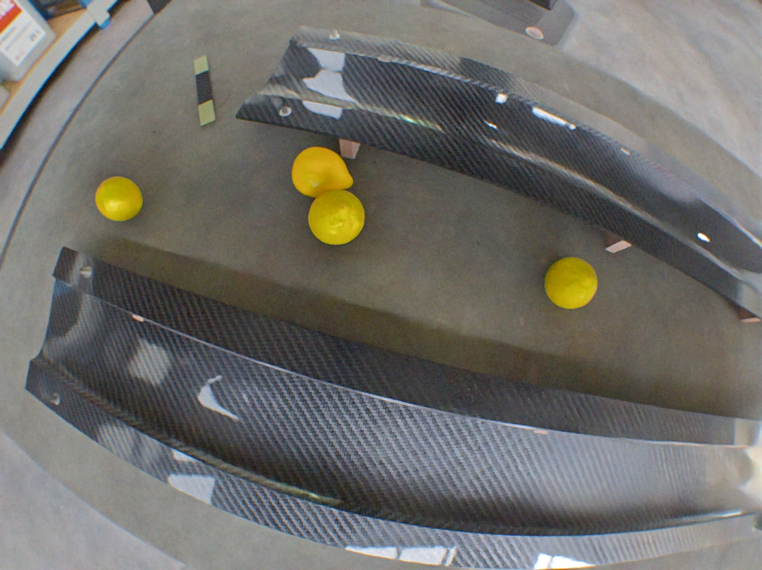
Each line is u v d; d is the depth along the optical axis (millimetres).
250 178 383
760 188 422
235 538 287
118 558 510
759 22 1512
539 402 280
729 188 412
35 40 675
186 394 293
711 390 324
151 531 281
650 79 897
